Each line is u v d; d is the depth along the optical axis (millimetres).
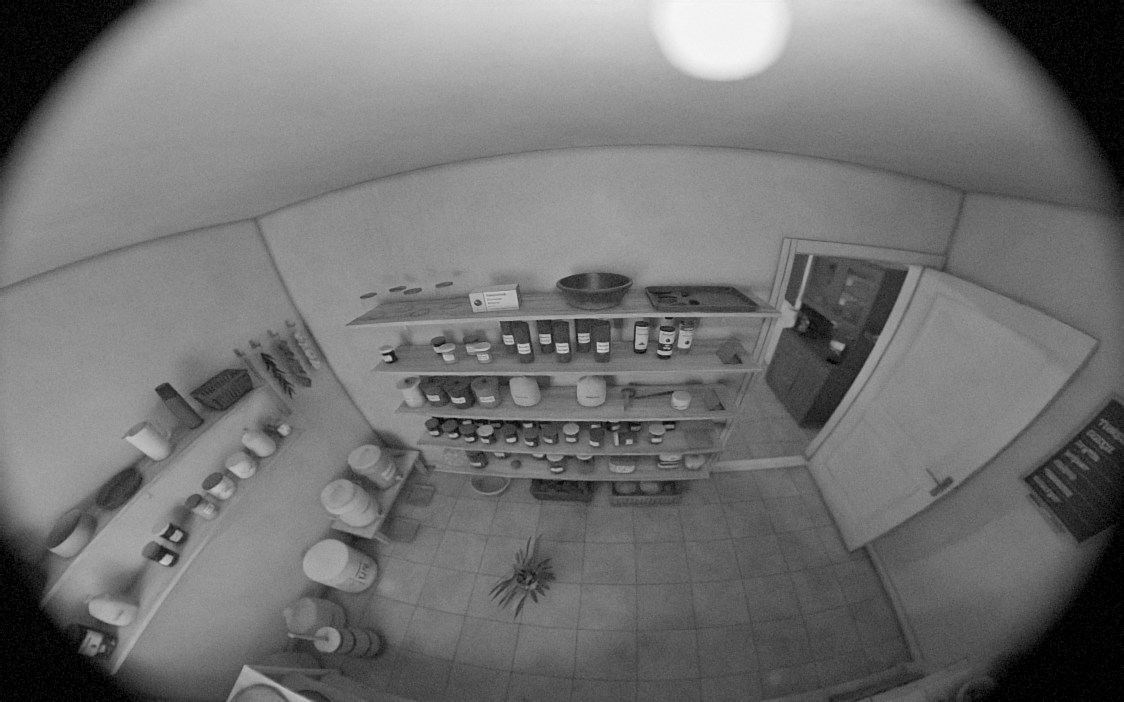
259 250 1300
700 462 1808
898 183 838
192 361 976
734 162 956
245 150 366
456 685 940
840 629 926
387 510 1838
